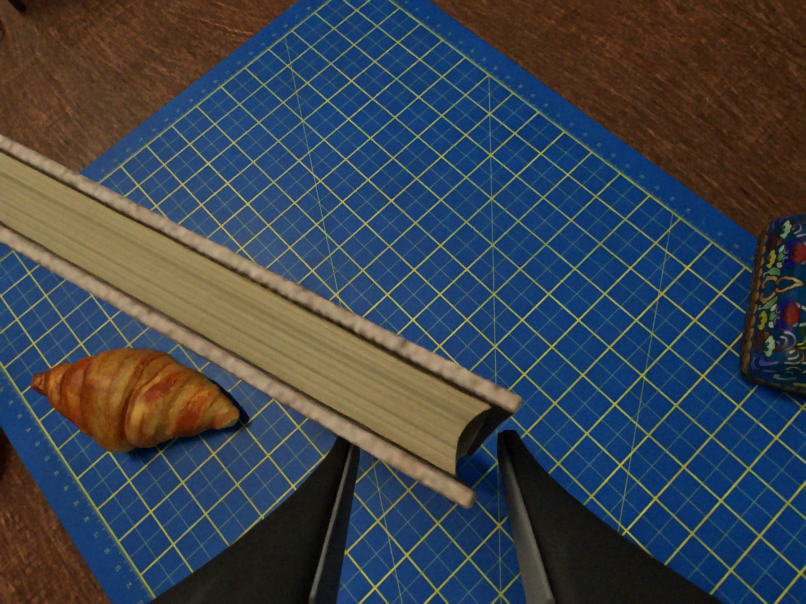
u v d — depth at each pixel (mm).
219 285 99
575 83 388
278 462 322
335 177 380
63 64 443
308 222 371
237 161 393
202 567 81
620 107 379
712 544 286
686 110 373
